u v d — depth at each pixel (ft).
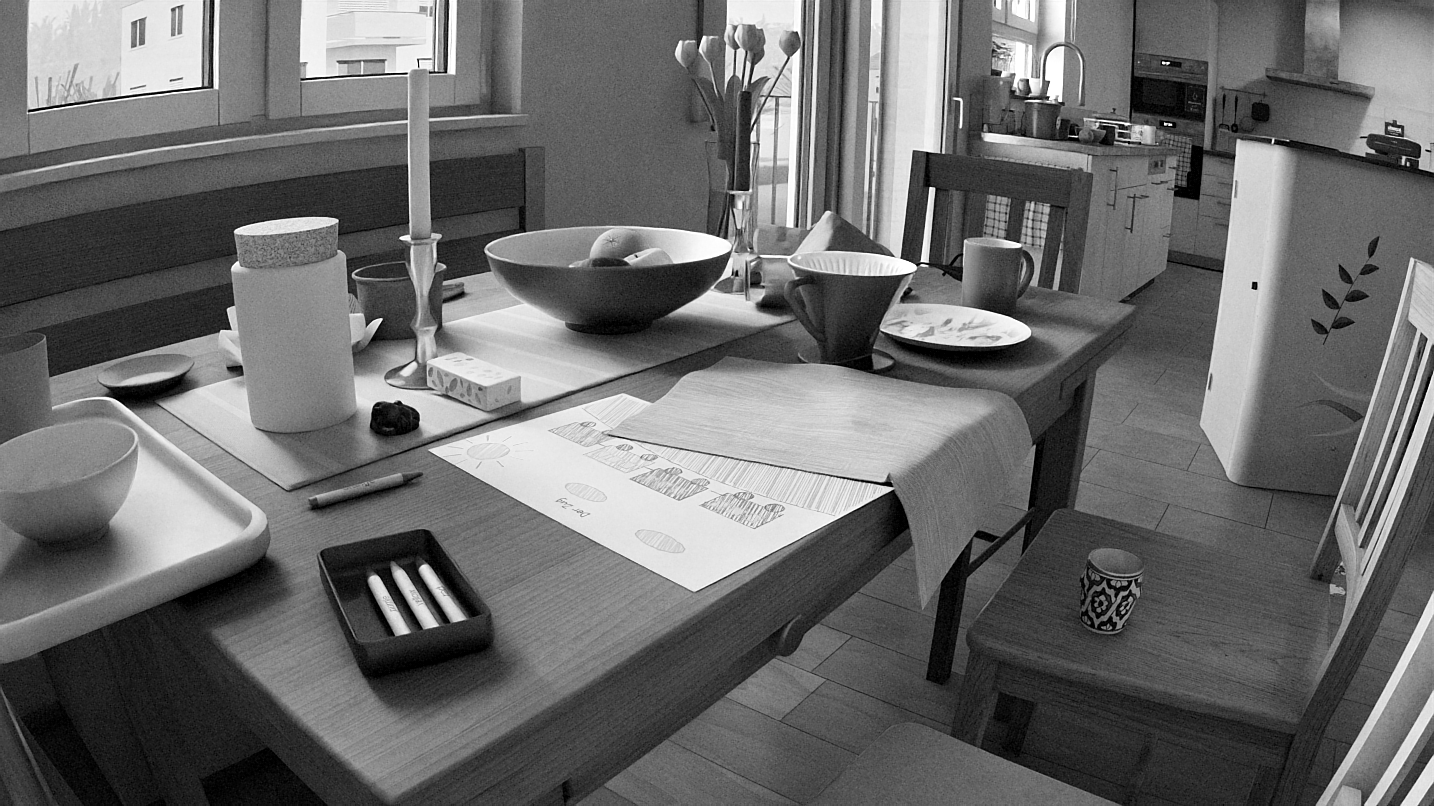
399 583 1.669
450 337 3.422
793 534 2.001
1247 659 3.079
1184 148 20.319
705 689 2.119
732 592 1.770
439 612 1.634
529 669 1.496
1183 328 14.752
